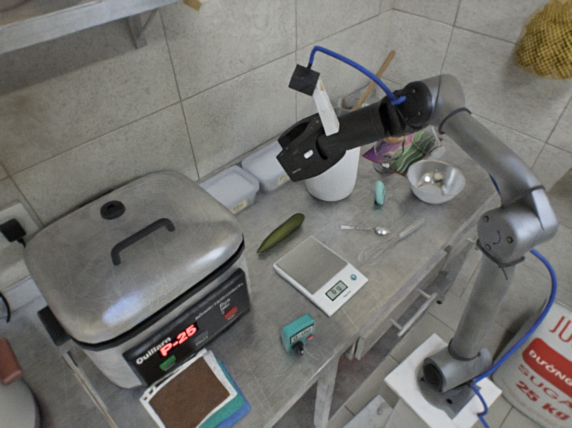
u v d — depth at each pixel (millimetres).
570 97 1132
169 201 766
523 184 489
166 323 689
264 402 765
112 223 727
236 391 764
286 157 718
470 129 528
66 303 620
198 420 716
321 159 729
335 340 851
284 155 717
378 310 900
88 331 598
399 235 1023
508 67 1209
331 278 932
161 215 739
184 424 716
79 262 667
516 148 1321
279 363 818
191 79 957
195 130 1047
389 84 1556
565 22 943
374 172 1238
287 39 1109
